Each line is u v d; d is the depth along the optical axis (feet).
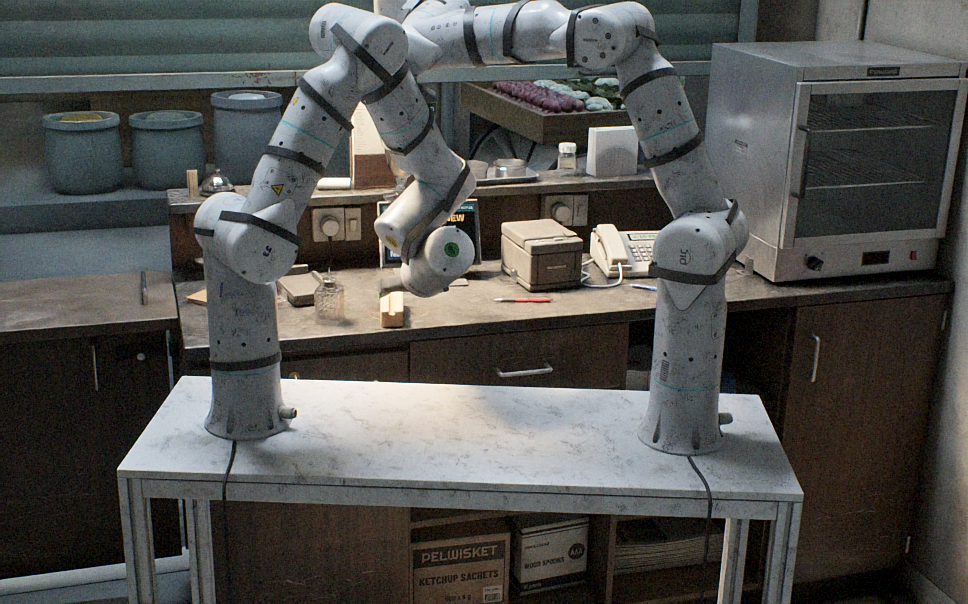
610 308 8.902
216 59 9.626
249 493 6.556
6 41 9.119
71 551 10.030
